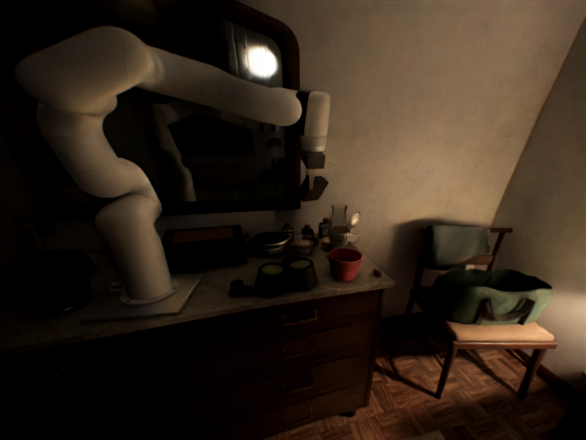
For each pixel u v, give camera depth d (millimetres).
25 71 430
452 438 1160
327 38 934
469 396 1329
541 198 1329
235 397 887
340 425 1181
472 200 1453
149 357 728
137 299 702
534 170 1346
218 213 1091
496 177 1424
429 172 1293
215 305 712
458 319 1176
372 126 1108
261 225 1169
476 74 1139
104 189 575
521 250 1440
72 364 669
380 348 1562
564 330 1323
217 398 865
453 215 1466
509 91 1217
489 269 1455
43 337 618
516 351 1546
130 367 724
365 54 987
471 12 1031
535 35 1138
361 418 1209
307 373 943
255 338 807
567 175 1232
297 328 842
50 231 959
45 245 984
